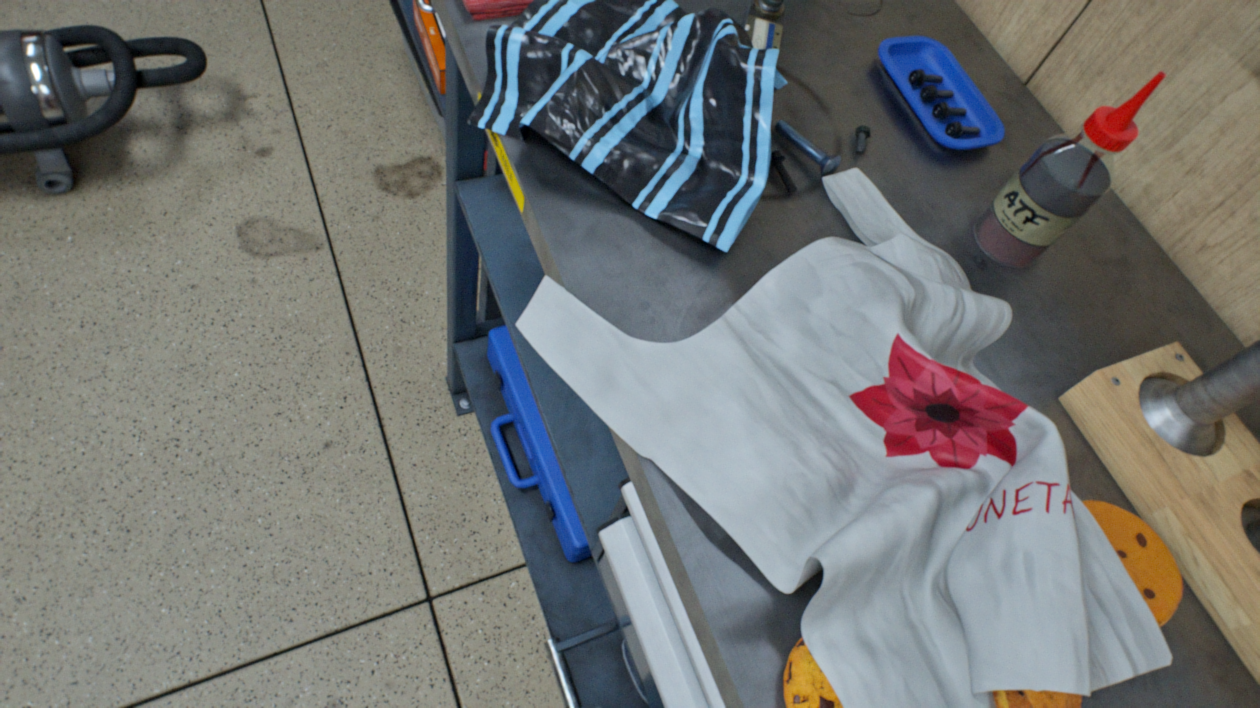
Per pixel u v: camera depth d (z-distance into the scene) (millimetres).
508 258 945
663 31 687
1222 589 538
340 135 1751
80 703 1122
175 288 1479
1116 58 759
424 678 1231
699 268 614
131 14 1802
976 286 668
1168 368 604
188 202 1580
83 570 1208
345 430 1408
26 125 1392
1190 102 708
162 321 1440
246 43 1832
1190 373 606
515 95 652
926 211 703
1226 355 690
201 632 1199
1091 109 793
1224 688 525
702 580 486
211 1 1876
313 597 1257
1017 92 829
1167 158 737
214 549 1262
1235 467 567
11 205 1495
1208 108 696
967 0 897
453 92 876
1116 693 506
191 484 1305
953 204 716
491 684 1247
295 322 1495
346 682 1206
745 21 768
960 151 758
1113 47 759
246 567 1259
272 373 1434
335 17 1938
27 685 1120
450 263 1156
